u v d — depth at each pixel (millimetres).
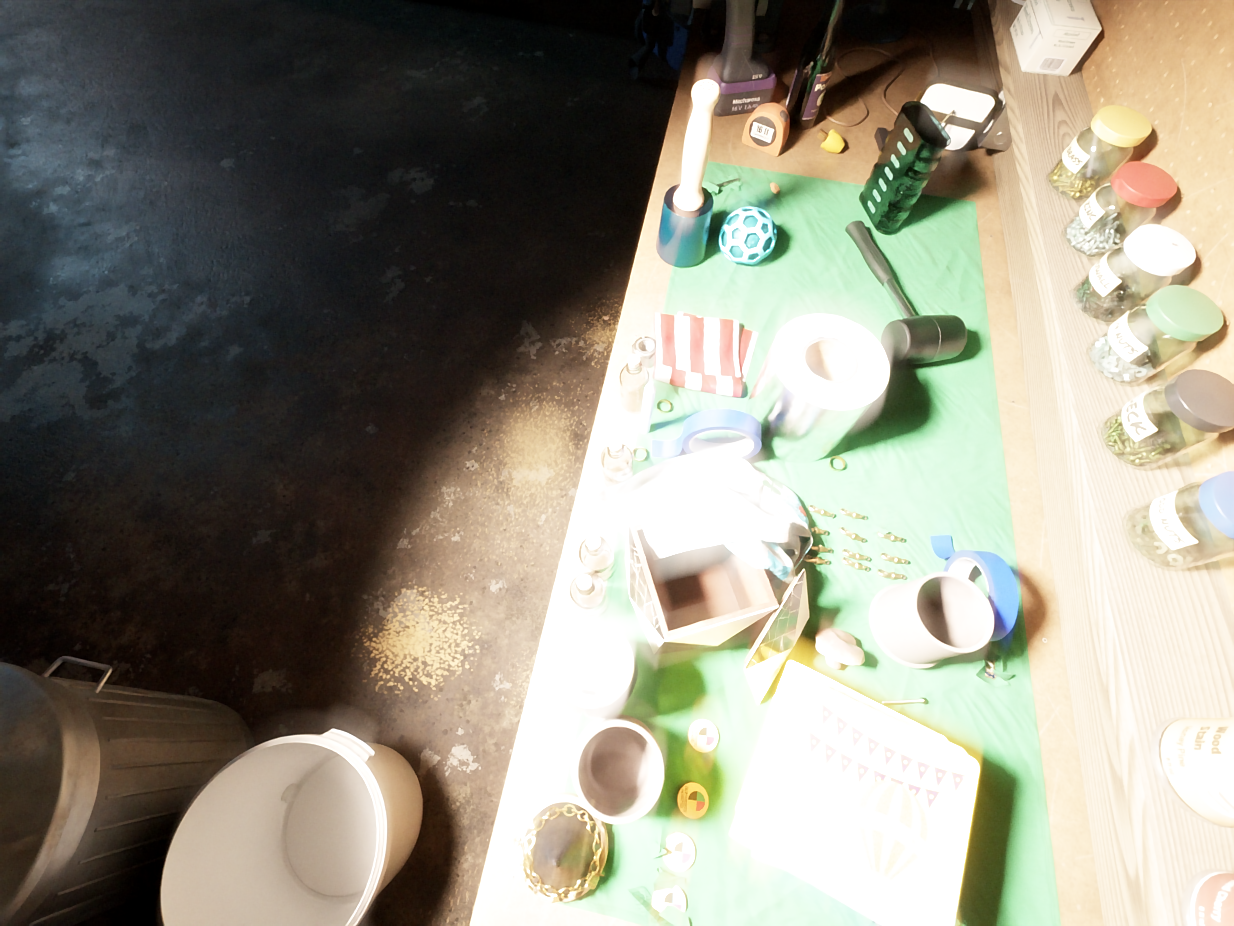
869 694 615
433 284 2017
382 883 1076
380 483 1677
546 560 1589
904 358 766
